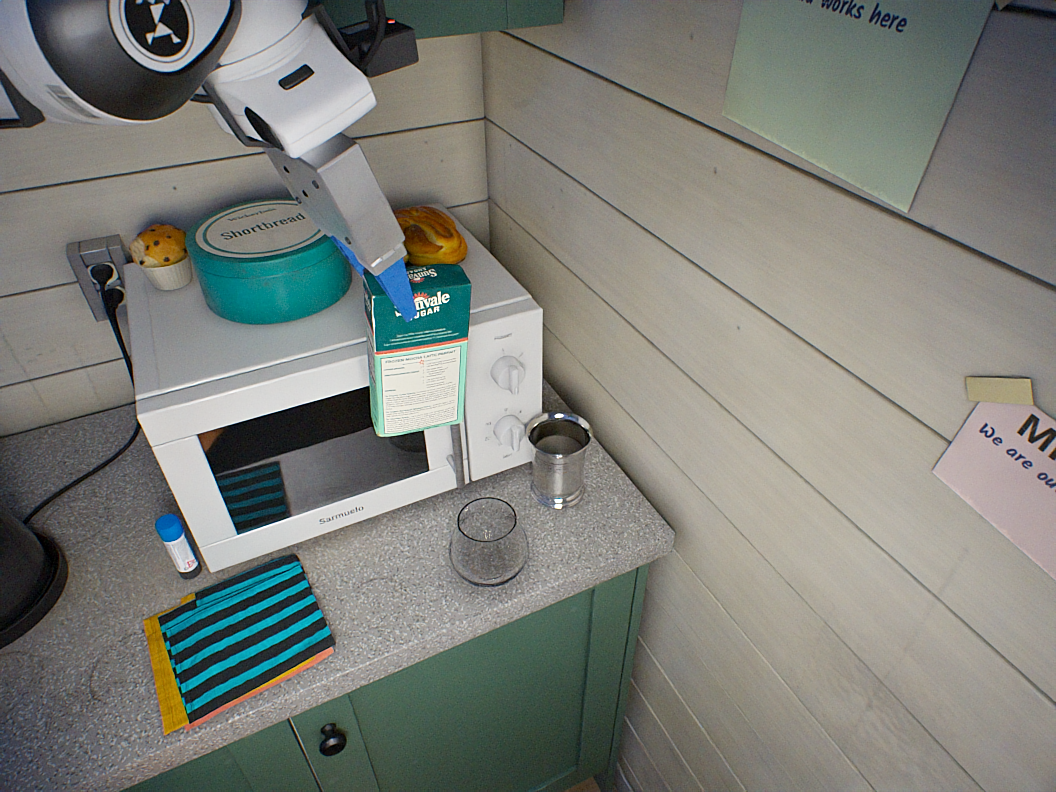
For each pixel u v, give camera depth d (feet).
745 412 2.461
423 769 3.565
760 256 2.167
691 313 2.581
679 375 2.773
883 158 1.678
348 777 3.223
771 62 1.900
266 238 2.681
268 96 1.332
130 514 3.126
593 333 3.346
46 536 2.935
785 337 2.170
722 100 2.122
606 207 2.909
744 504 2.623
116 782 2.310
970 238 1.551
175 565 2.809
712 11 2.053
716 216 2.299
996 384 1.582
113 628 2.677
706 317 2.506
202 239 2.676
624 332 3.072
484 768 3.882
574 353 3.604
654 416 3.045
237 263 2.532
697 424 2.757
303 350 2.571
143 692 2.477
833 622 2.352
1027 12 1.334
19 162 2.971
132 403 3.807
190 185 3.324
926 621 1.983
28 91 1.091
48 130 2.952
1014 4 1.345
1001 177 1.453
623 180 2.736
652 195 2.590
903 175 1.643
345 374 2.563
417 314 2.014
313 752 2.974
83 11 0.998
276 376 2.459
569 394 3.812
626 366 3.145
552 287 3.617
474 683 3.304
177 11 1.099
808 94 1.820
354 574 2.870
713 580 2.989
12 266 3.183
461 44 3.511
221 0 1.164
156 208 3.315
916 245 1.674
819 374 2.084
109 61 1.044
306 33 1.384
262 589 2.758
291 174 1.698
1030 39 1.333
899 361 1.814
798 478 2.305
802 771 2.782
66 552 2.961
